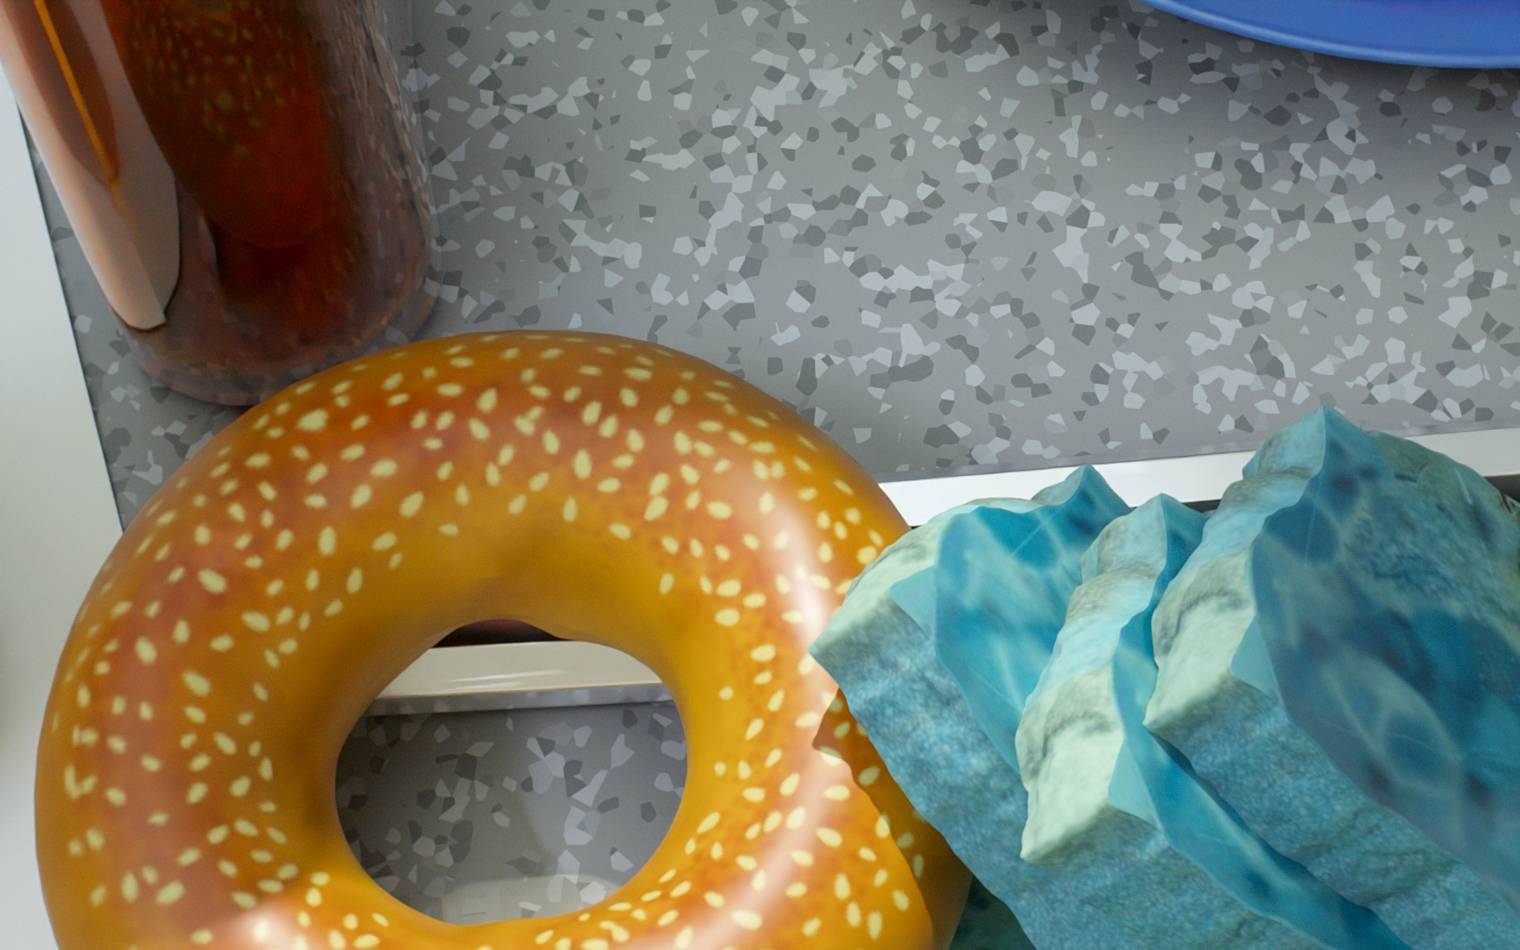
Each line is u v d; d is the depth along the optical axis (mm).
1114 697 397
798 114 497
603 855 457
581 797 460
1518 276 488
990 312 486
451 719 464
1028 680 411
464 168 493
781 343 484
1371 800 396
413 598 433
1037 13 503
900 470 477
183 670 418
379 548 429
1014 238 490
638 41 501
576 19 502
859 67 499
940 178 493
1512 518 444
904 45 501
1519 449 467
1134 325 485
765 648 420
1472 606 428
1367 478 426
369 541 428
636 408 433
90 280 487
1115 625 405
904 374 482
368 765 462
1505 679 426
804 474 430
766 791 413
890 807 413
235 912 407
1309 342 484
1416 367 483
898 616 403
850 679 408
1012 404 481
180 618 420
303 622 426
